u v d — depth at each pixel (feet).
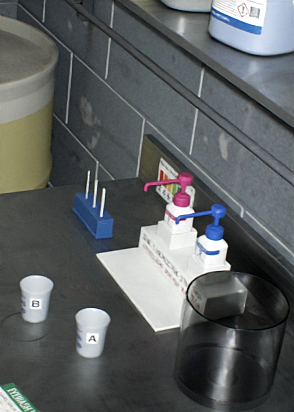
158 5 4.505
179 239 5.363
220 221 5.568
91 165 7.432
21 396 4.341
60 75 7.790
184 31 4.189
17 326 4.824
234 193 5.541
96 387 4.471
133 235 5.786
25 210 5.906
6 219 5.779
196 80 5.782
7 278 5.204
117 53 6.752
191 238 5.402
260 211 5.312
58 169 8.098
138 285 5.260
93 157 7.395
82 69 7.362
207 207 5.687
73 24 7.414
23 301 4.819
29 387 4.414
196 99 5.510
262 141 5.207
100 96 7.114
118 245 5.659
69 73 7.614
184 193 5.319
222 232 5.018
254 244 5.260
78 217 5.888
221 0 4.021
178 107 6.031
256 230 5.371
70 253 5.514
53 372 4.532
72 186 6.268
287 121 3.481
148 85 6.373
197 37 4.134
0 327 4.800
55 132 8.055
